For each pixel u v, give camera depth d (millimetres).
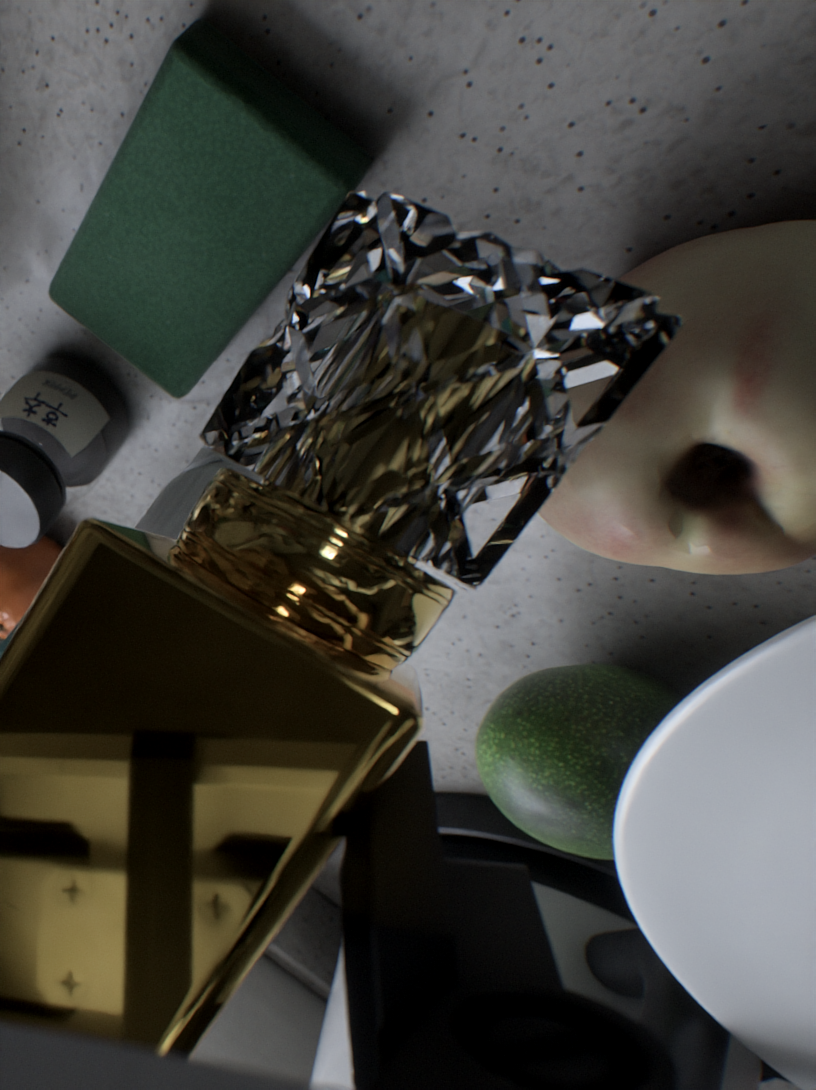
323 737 82
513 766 325
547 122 262
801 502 226
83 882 90
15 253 378
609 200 267
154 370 357
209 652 85
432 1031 61
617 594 345
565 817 318
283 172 285
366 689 81
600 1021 62
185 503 304
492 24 255
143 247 325
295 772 83
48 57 320
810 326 212
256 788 84
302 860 83
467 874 89
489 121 268
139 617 87
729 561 241
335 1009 454
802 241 223
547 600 361
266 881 84
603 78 251
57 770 91
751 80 239
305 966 568
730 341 219
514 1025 62
